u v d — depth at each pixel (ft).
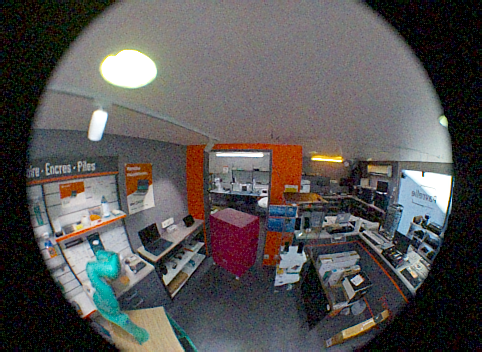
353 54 0.431
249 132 3.871
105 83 0.661
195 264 6.064
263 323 2.692
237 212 6.954
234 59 0.849
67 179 1.122
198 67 0.930
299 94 1.373
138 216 3.801
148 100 1.410
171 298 3.397
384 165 6.658
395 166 5.445
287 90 1.328
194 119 2.572
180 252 5.641
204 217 7.040
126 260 2.328
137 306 1.579
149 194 4.437
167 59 0.722
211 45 0.655
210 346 1.488
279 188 5.958
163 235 4.792
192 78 1.107
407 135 1.143
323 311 1.847
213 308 3.483
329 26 0.291
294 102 1.630
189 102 1.721
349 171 12.016
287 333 1.977
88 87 0.530
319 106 1.588
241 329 2.438
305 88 1.200
